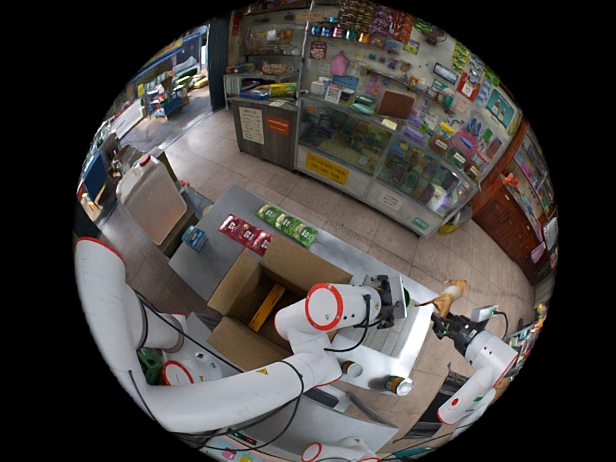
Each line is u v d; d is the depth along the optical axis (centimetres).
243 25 123.7
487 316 23.6
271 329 64.1
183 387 13.1
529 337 70.5
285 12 97.9
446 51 77.2
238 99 141.2
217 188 181.7
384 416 99.7
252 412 16.0
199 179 185.1
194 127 235.4
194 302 129.9
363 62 159.3
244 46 174.5
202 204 122.7
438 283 162.5
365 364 61.4
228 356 42.2
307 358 30.4
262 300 68.6
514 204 136.5
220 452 27.9
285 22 121.0
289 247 57.4
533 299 163.8
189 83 344.4
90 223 102.3
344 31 121.4
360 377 58.7
